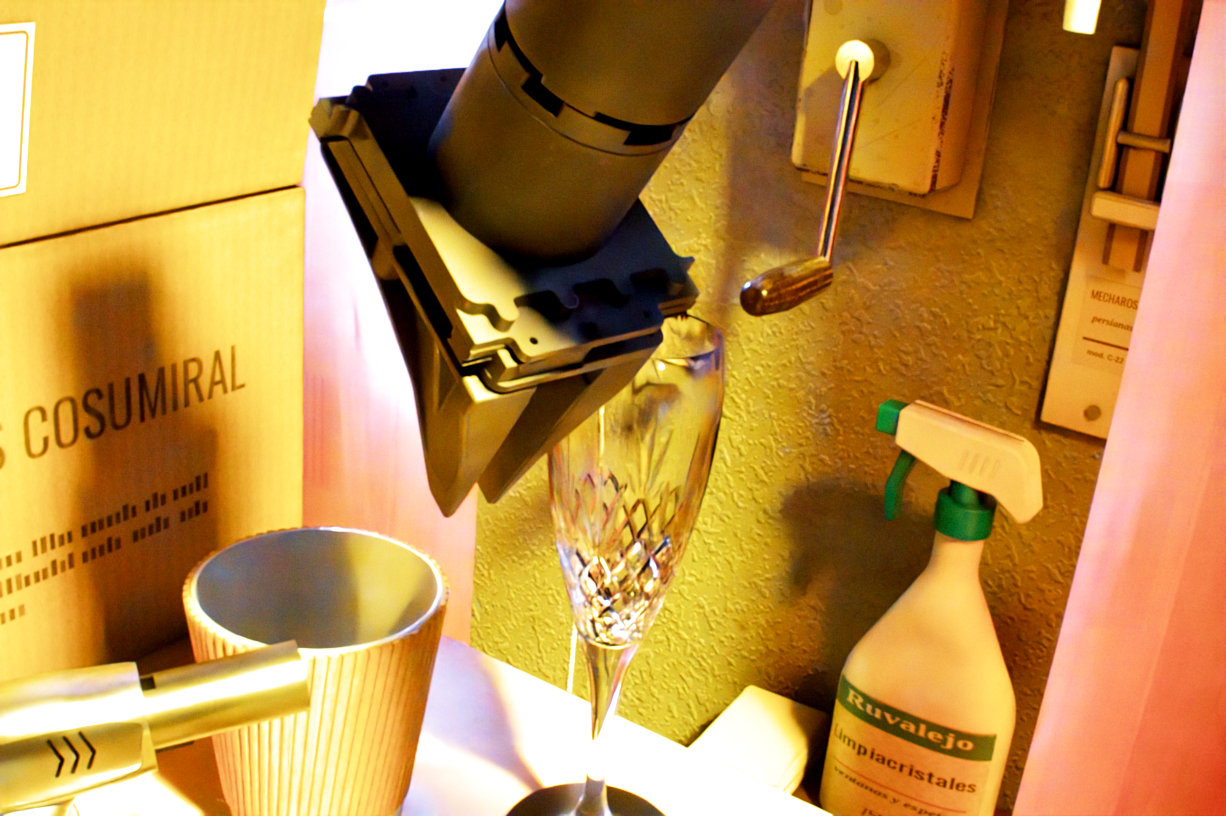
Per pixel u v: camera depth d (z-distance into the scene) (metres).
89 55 0.546
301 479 0.745
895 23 0.732
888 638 0.794
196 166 0.622
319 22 0.649
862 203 0.823
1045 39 0.738
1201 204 0.546
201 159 0.623
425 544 0.845
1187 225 0.548
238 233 0.659
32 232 0.560
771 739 0.867
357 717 0.520
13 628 0.603
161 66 0.580
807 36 0.764
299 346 0.716
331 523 0.854
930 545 0.854
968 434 0.742
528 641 1.067
